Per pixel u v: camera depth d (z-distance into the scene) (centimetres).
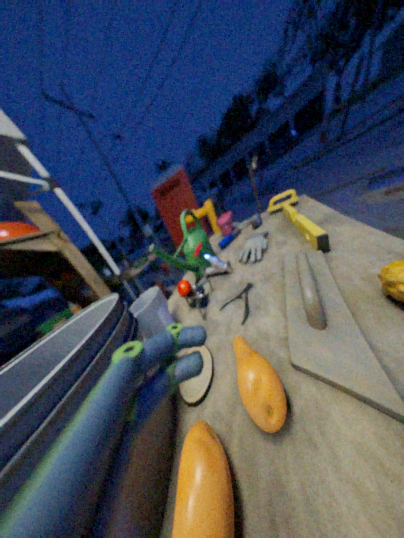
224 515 14.4
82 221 115.1
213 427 21.6
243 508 16.7
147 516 17.7
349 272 30.1
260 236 60.7
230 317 35.7
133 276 146.7
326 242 36.0
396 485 15.1
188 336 10.1
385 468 15.5
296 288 31.0
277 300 32.5
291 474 16.6
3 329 220.4
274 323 28.6
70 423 13.2
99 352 15.5
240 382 19.2
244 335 29.8
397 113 406.1
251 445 18.8
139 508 17.1
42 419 12.2
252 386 17.7
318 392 19.4
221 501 14.6
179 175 345.2
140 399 7.6
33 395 11.7
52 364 26.8
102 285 132.2
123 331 20.0
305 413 18.6
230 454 19.2
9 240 99.1
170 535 18.4
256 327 29.8
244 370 19.1
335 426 17.4
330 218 48.5
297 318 25.9
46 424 11.9
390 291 22.2
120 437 6.2
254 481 17.3
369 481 15.4
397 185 176.5
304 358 21.2
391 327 21.8
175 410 26.0
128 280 156.4
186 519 14.4
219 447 17.1
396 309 23.1
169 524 18.8
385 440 16.3
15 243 101.5
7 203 161.2
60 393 12.9
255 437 19.0
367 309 24.2
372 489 15.2
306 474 16.3
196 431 17.6
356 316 23.9
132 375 6.7
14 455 11.3
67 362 13.2
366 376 18.2
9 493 11.3
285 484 16.4
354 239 36.6
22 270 174.8
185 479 15.5
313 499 15.6
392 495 14.9
